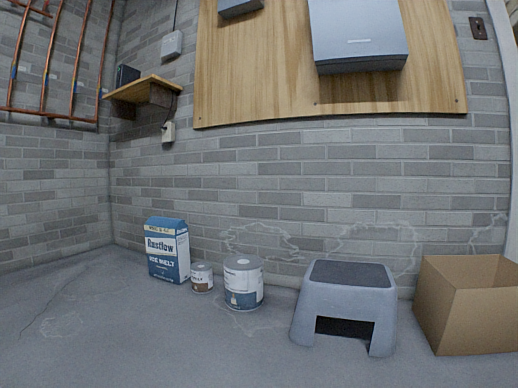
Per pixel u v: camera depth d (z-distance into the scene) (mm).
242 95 1016
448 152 687
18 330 476
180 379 458
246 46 992
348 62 729
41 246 1037
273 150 989
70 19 1066
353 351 545
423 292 626
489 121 600
